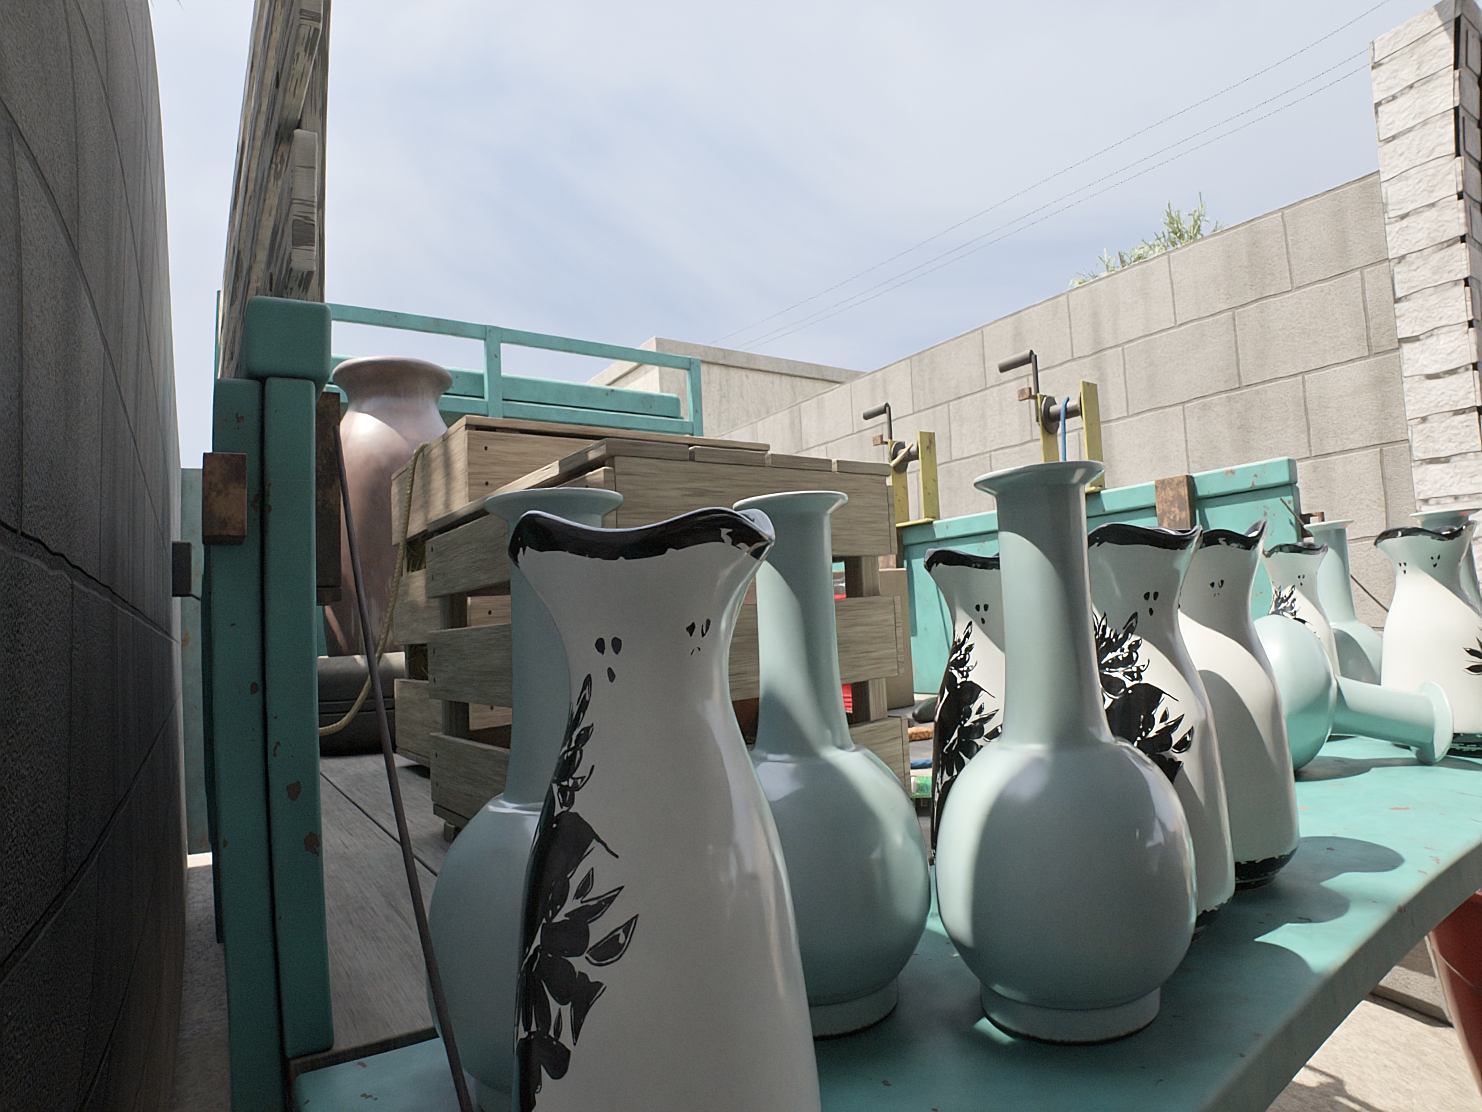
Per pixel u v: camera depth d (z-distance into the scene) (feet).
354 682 5.842
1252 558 2.024
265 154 2.565
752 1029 0.889
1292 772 1.988
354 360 6.524
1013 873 1.386
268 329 1.555
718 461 2.376
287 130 2.244
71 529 2.054
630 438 4.656
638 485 2.196
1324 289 7.646
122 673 3.355
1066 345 10.152
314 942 1.514
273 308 1.563
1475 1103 6.116
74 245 2.082
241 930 1.450
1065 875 1.342
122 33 3.187
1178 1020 1.412
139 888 3.972
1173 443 9.029
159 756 6.206
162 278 6.240
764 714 1.669
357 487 6.317
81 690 2.216
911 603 7.275
